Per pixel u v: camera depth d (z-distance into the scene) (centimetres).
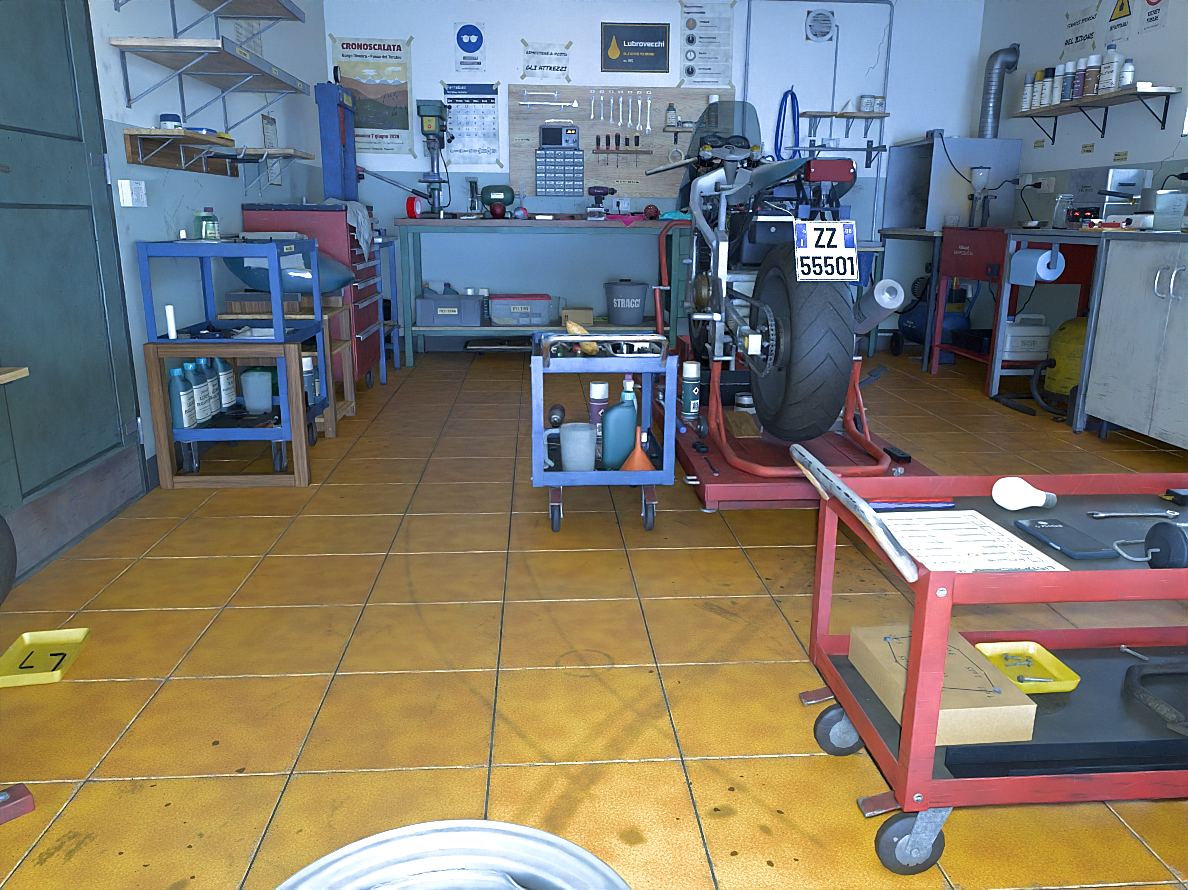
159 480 307.9
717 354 321.2
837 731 153.2
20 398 228.0
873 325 276.8
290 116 477.0
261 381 376.5
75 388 255.2
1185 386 326.0
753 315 298.4
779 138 594.7
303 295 390.9
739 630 202.7
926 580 109.8
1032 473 330.6
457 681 179.4
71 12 252.9
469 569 236.2
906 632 153.0
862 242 581.6
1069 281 460.0
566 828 136.6
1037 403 433.6
